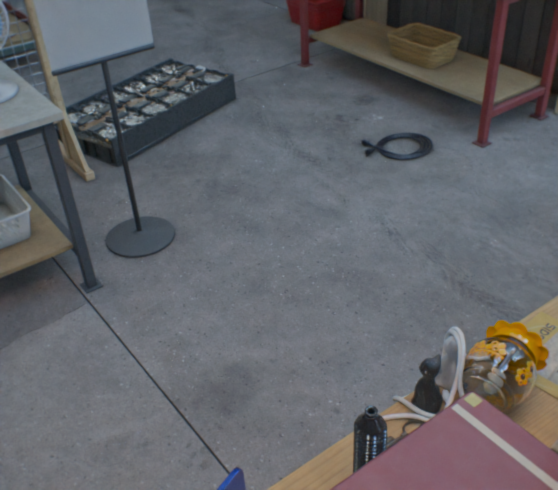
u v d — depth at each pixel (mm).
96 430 2167
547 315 1352
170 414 2204
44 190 3368
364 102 3991
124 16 2476
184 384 2303
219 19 5309
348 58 4543
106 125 3590
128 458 2076
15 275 2831
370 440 953
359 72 4347
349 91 4124
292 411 2188
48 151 2370
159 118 3646
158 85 3965
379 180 3289
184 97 3839
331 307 2576
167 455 2078
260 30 5064
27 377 2366
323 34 4356
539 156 3395
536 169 3298
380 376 2289
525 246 2818
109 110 3732
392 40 3929
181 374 2340
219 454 2071
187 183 3355
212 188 3306
